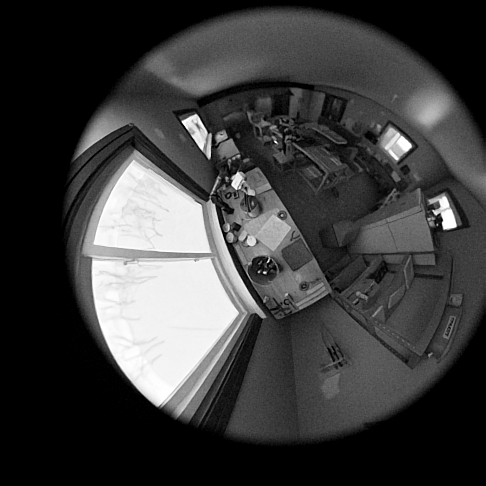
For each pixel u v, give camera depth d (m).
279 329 0.666
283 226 1.018
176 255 0.307
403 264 0.387
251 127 3.363
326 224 1.909
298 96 1.809
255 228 1.017
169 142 0.248
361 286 0.733
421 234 0.276
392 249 0.669
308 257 0.908
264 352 0.283
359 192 2.141
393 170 1.569
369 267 0.800
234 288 0.671
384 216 0.758
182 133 0.398
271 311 0.784
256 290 0.853
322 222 1.920
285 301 0.820
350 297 0.710
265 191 1.112
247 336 0.321
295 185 2.148
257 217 1.038
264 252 0.958
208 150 1.249
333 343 0.382
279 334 0.588
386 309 0.289
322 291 0.822
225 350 0.165
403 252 0.507
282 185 2.150
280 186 2.143
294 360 0.328
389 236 0.689
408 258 0.378
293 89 1.419
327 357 0.259
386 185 1.899
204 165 0.969
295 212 1.977
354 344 0.258
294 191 2.104
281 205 1.083
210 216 0.843
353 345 0.254
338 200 2.055
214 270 0.625
